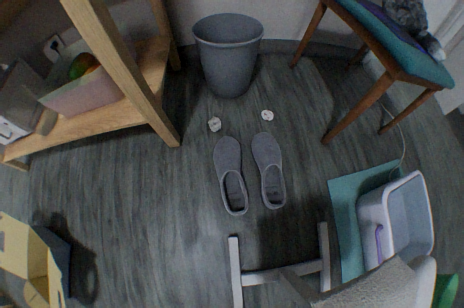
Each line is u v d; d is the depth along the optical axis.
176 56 0.650
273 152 0.520
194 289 0.414
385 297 0.078
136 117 0.406
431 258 0.092
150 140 0.599
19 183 0.493
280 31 0.648
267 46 0.735
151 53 0.508
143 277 0.418
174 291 0.407
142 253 0.450
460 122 0.742
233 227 0.494
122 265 0.426
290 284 0.313
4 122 0.239
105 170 0.552
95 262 0.416
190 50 0.700
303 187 0.539
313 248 0.462
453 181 0.507
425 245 0.298
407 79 0.231
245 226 0.495
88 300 0.342
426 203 0.338
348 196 0.516
